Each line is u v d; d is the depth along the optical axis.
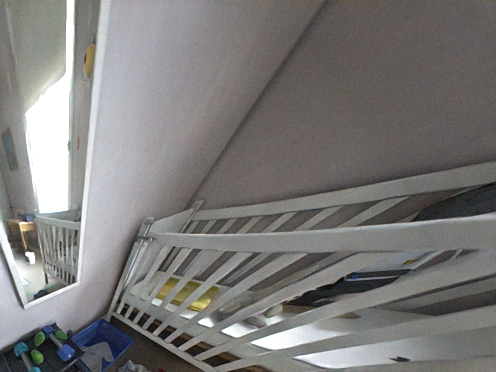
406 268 0.692
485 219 0.391
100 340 1.335
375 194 0.751
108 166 0.486
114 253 0.830
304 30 0.773
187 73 0.512
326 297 0.794
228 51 0.574
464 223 0.397
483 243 0.398
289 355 0.592
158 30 0.409
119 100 0.416
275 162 0.851
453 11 0.681
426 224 0.408
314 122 0.790
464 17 0.677
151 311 0.965
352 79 0.747
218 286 1.057
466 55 0.682
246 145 0.883
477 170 0.688
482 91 0.684
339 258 0.832
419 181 0.719
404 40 0.708
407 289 0.445
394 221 0.780
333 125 0.775
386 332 0.482
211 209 1.013
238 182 0.923
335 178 0.797
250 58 0.657
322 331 0.729
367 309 0.824
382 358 0.640
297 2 0.662
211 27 0.495
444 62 0.693
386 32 0.717
